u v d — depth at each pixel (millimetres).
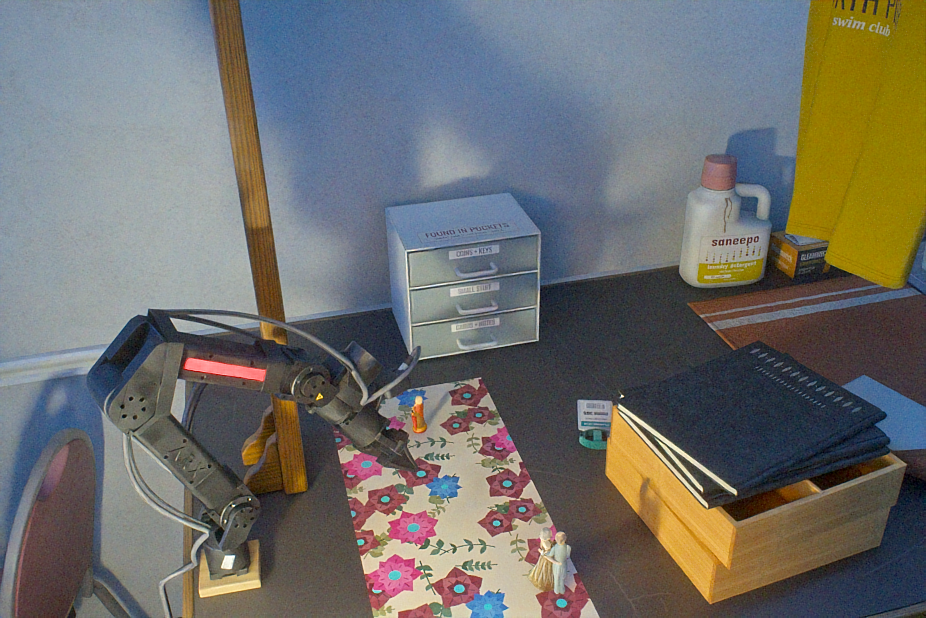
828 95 1516
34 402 1958
